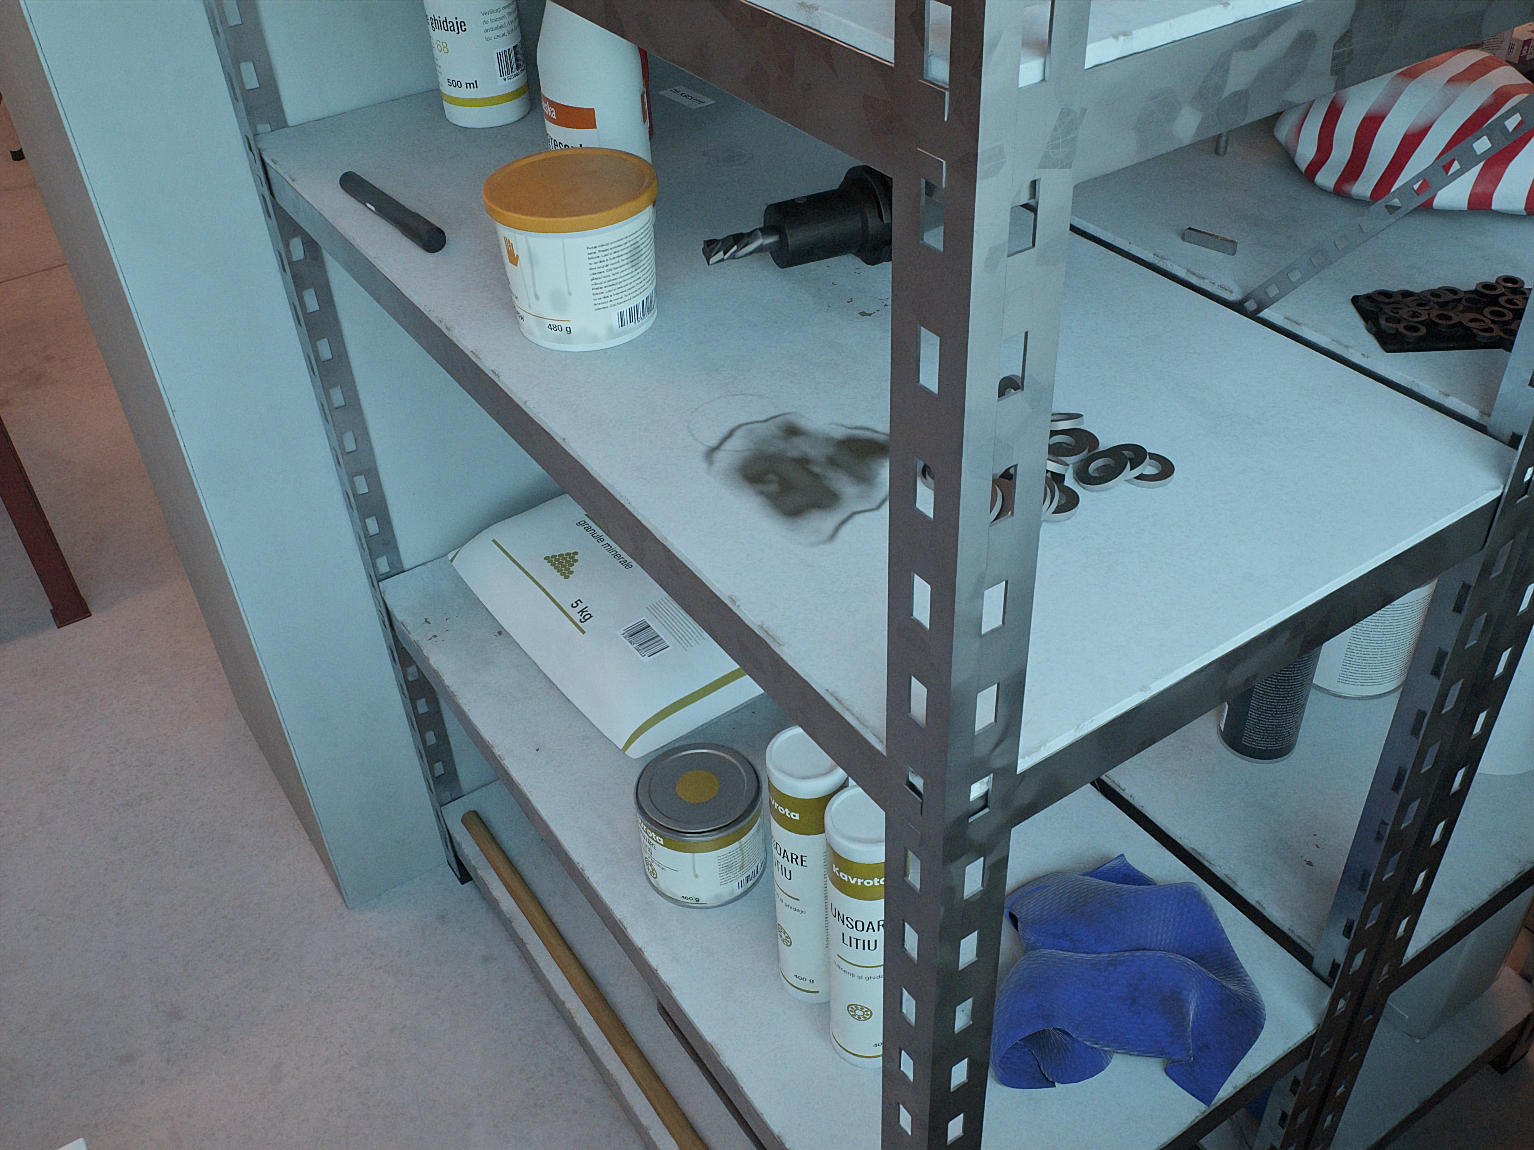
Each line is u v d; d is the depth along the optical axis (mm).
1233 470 734
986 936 638
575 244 810
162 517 2319
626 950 1126
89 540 2279
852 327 867
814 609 662
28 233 3206
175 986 1605
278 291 1244
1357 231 782
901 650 541
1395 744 890
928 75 403
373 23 1173
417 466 1417
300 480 1351
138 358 1280
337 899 1691
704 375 831
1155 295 882
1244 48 438
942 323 437
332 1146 1444
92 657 2054
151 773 1867
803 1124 967
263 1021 1564
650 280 860
